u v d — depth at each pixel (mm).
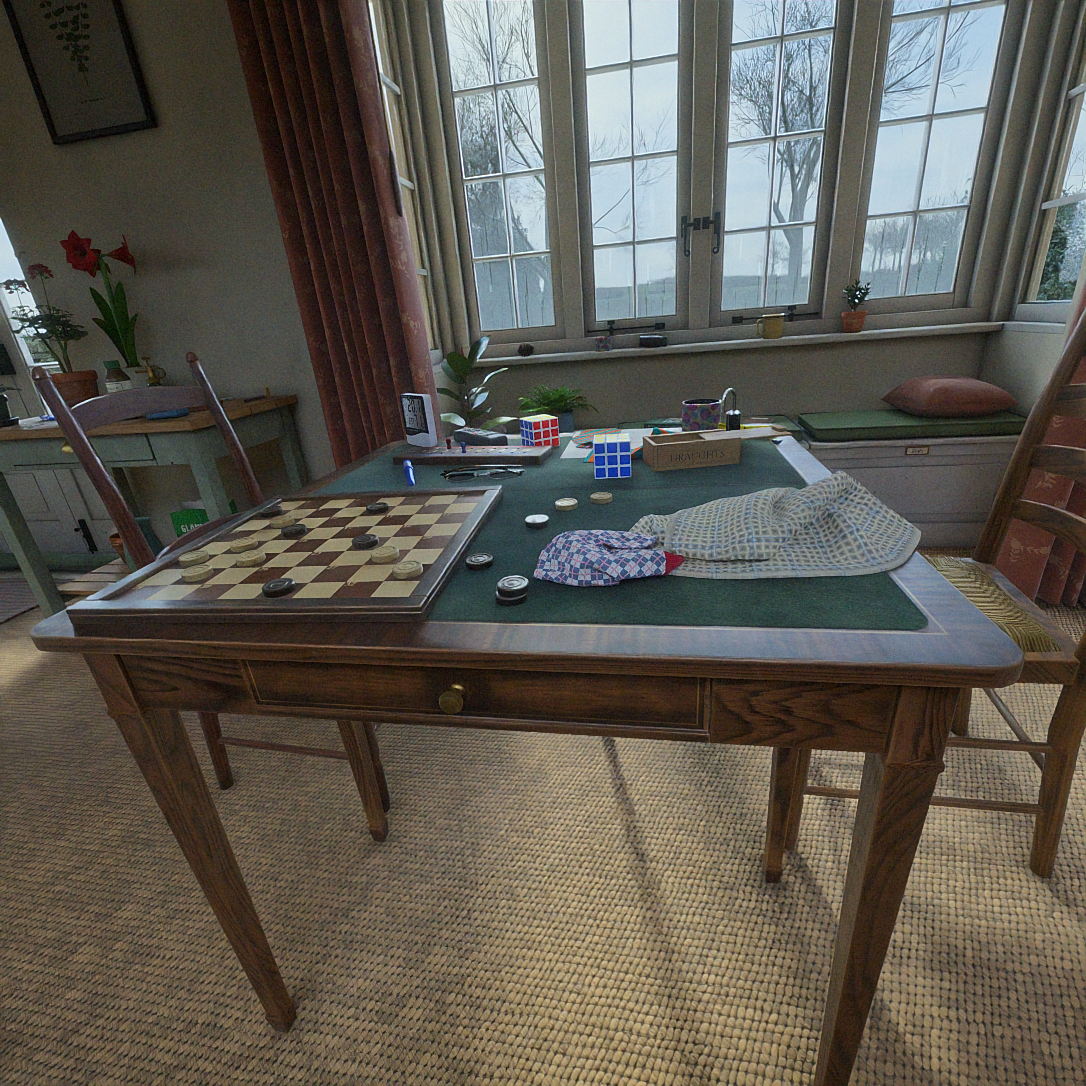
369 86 1450
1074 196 1850
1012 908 905
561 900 978
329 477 1008
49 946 975
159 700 574
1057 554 1662
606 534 558
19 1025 863
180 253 1843
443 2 2195
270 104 1522
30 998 898
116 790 1311
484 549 628
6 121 1772
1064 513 925
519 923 947
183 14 1571
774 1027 783
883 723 436
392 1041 804
